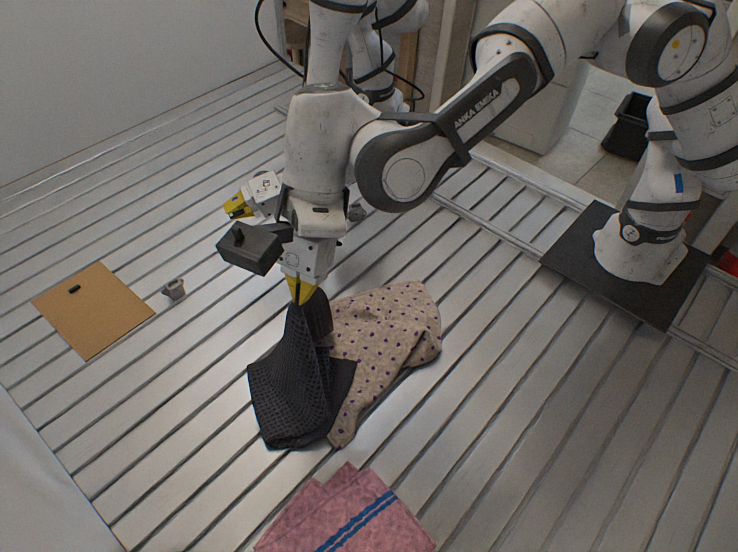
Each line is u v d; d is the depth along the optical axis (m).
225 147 1.452
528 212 1.317
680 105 0.810
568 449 0.901
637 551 0.797
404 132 0.591
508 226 1.272
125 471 0.863
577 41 0.641
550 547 0.797
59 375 0.967
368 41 1.284
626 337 1.062
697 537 0.824
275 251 0.618
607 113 2.942
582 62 2.355
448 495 0.844
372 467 0.871
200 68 1.576
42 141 1.333
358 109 0.657
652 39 0.637
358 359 0.981
